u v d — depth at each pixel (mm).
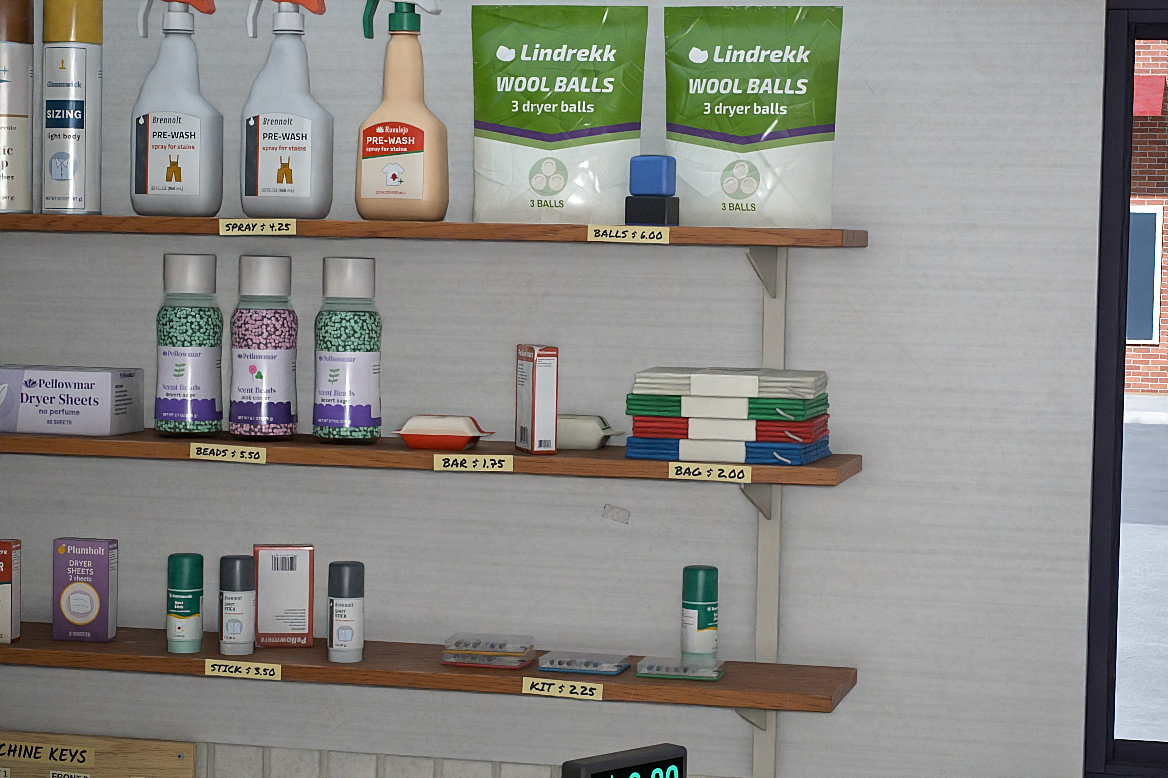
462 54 3010
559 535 3011
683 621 2920
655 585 2989
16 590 2990
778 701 2757
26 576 3164
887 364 2917
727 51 2827
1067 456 2877
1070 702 2889
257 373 2919
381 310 3047
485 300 3018
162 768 3119
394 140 2885
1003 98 2874
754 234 2739
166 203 2947
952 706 2919
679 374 2772
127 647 2969
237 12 3069
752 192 2798
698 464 2764
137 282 3113
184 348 2943
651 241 2764
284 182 2915
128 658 2921
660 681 2810
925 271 2902
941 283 2899
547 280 3000
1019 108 2871
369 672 2858
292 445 2886
